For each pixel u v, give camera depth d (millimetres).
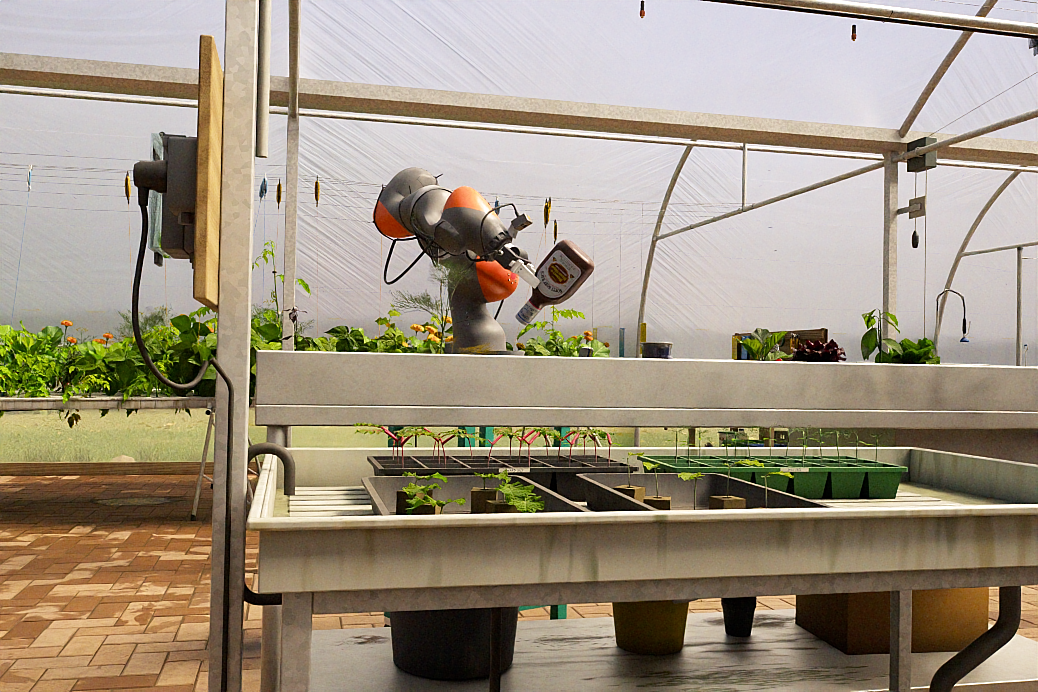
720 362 1957
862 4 2911
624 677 2113
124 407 5164
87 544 4684
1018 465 1635
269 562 926
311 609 949
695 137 4656
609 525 1007
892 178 4860
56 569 4127
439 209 2542
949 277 8863
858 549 1075
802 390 2000
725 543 1038
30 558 4339
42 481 6957
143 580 3968
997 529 1118
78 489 6579
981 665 2250
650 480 1482
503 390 1851
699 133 4582
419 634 2075
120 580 3948
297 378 1761
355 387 1785
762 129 4623
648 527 1017
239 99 1223
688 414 1939
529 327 6951
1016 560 1123
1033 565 1129
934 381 2073
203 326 5573
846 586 1089
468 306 3058
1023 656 2328
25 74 3881
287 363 1757
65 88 4015
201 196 1067
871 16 2964
